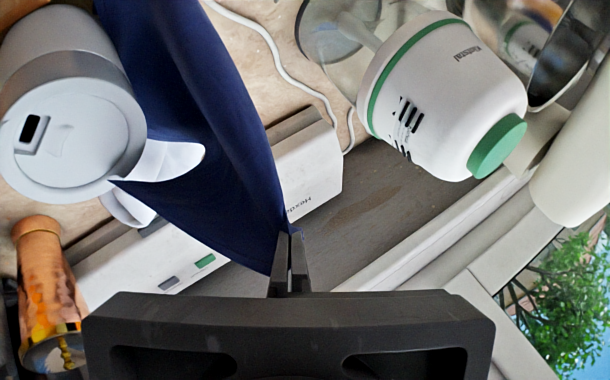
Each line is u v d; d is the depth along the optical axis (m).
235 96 0.192
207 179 0.280
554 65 0.431
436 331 0.081
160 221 0.379
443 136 0.263
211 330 0.077
